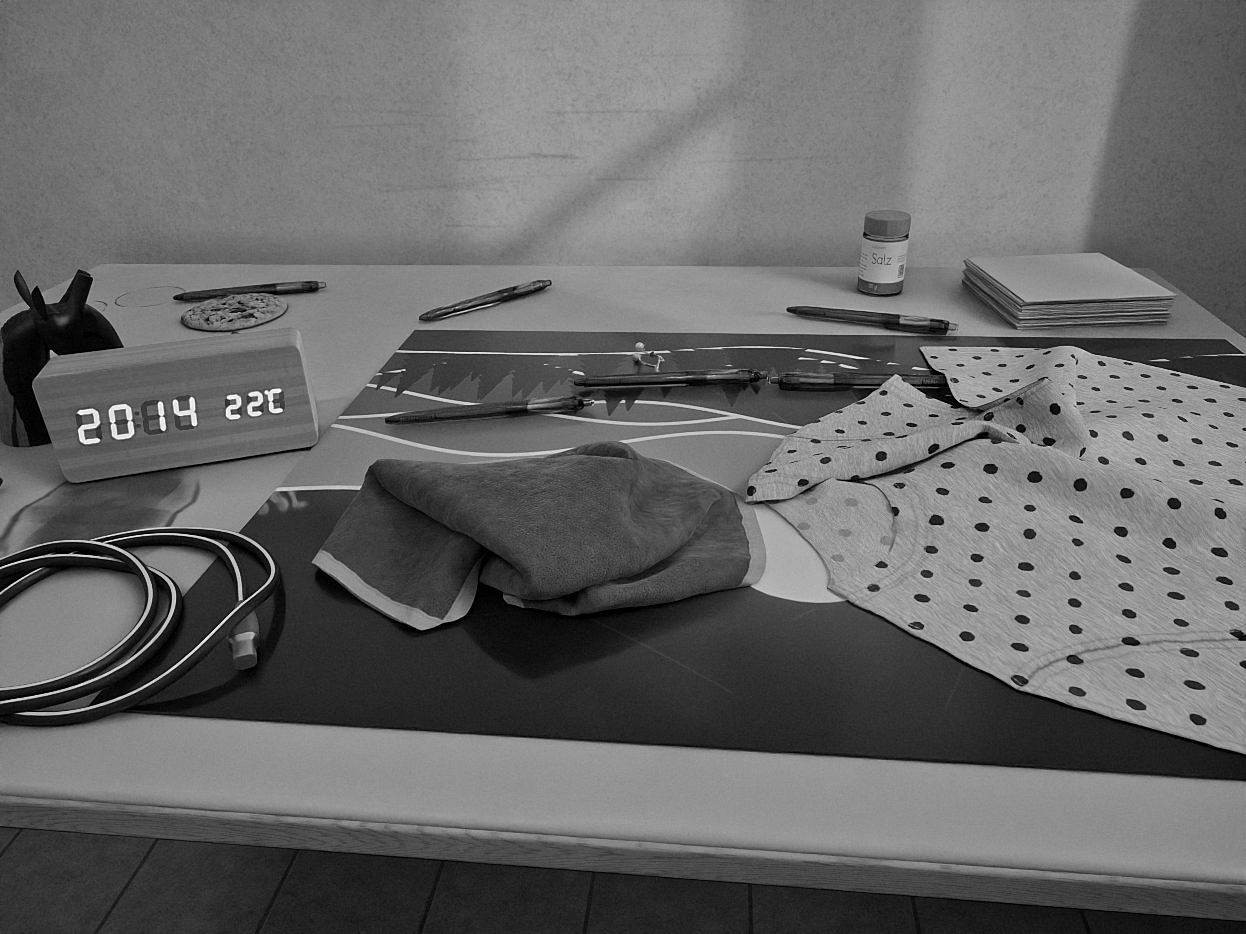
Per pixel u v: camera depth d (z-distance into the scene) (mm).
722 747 356
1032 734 356
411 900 1139
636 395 647
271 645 416
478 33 882
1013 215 911
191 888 1163
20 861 1206
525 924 1106
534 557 409
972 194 906
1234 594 425
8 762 361
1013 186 898
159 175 986
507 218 968
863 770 345
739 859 321
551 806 334
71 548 477
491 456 572
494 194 957
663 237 960
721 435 588
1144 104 850
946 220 920
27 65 943
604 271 920
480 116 920
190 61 924
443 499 447
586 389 658
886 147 893
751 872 324
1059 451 485
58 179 1000
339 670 400
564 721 369
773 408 622
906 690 379
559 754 356
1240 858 307
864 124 885
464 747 361
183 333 793
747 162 914
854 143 894
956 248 933
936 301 812
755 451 568
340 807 337
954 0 826
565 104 905
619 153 923
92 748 366
